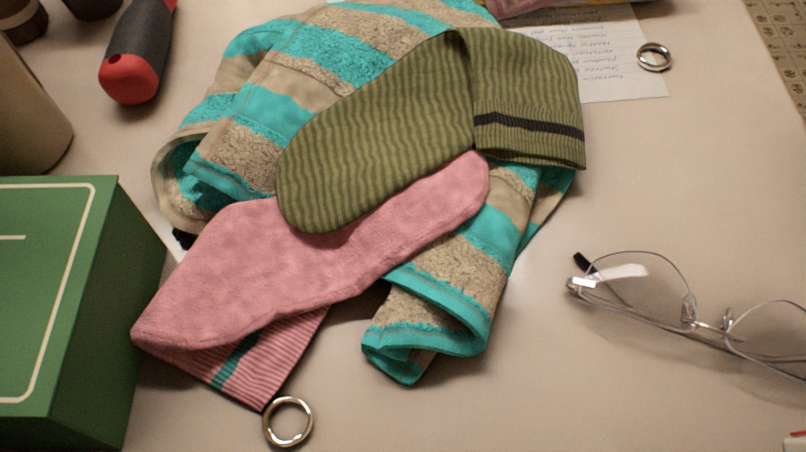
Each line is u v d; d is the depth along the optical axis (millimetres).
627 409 267
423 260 277
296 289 286
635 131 348
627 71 373
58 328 226
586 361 278
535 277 301
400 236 280
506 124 306
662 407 267
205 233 291
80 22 411
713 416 264
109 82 344
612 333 285
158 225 323
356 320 292
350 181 293
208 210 315
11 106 303
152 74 355
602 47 384
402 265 279
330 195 295
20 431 230
